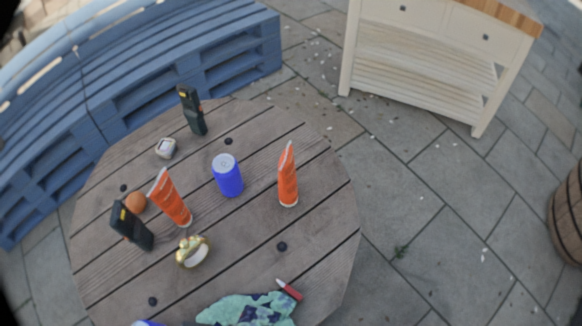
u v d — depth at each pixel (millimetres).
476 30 1138
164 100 1559
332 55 2053
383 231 1335
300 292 659
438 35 1256
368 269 1234
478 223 1348
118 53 1449
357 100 1794
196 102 787
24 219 1242
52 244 1187
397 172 1514
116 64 1372
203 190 803
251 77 1870
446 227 1341
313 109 1743
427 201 1422
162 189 599
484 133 1693
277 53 1830
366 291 1179
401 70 1827
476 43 1193
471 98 1702
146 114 1500
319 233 744
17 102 1172
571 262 1126
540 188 1464
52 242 1193
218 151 877
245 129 925
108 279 636
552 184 1481
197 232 734
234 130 922
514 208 1391
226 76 1689
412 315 1110
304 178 831
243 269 686
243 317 557
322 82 1881
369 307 1139
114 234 711
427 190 1457
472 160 1570
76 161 1315
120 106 1344
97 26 1383
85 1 3285
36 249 1148
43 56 1193
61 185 1406
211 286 657
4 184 914
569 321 956
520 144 1659
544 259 1203
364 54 1518
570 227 1086
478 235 1313
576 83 2270
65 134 1427
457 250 1272
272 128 928
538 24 917
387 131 1665
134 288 633
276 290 660
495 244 1278
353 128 1669
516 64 1161
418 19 1231
